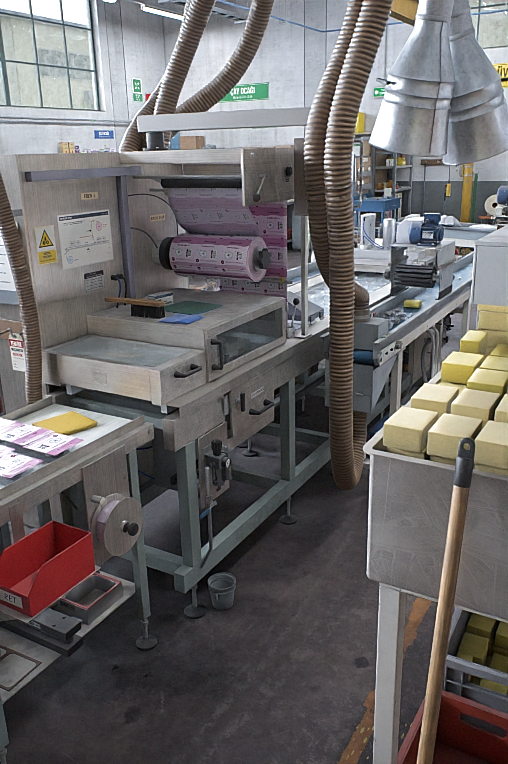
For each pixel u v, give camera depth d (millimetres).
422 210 11338
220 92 3432
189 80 12918
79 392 2768
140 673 2418
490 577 1080
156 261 3157
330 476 3836
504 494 1029
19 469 1958
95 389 2526
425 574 1138
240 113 2915
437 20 2549
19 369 2639
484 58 2747
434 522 1102
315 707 2251
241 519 2961
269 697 2297
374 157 10686
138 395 2426
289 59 11834
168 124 3061
